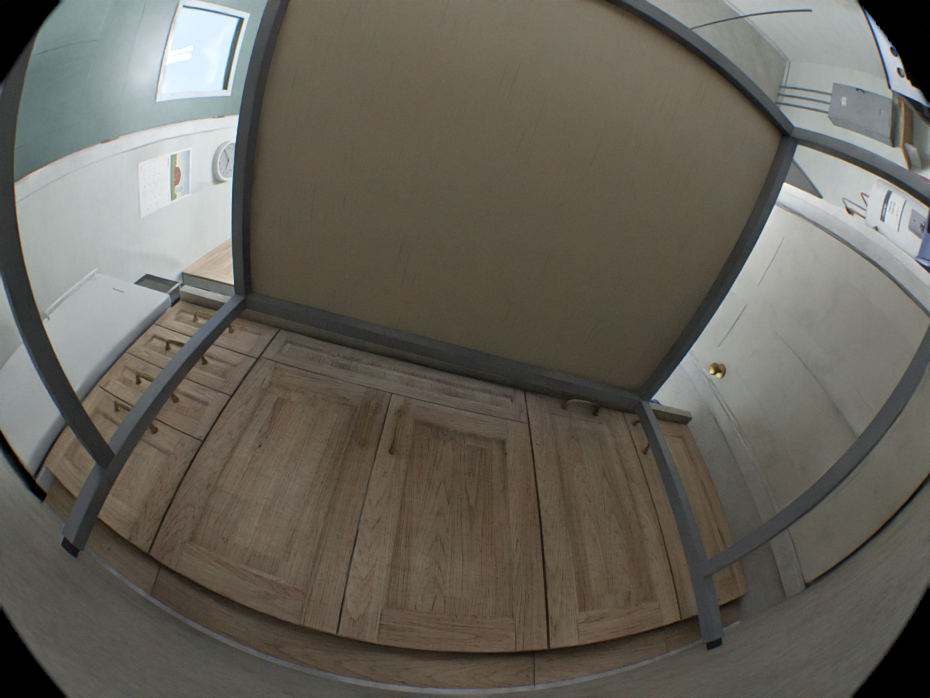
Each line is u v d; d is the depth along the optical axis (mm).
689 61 384
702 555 501
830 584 200
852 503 343
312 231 679
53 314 535
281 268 735
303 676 303
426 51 447
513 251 696
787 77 1031
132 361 641
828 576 283
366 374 929
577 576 599
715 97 419
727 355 1064
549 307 775
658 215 613
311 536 536
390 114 527
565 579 583
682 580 597
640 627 490
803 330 698
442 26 413
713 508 822
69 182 464
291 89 479
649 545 683
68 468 333
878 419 192
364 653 417
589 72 450
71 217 544
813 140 316
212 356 780
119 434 353
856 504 326
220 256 1646
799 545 476
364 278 749
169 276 1349
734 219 584
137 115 665
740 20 893
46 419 336
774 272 852
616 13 354
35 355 149
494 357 857
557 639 465
